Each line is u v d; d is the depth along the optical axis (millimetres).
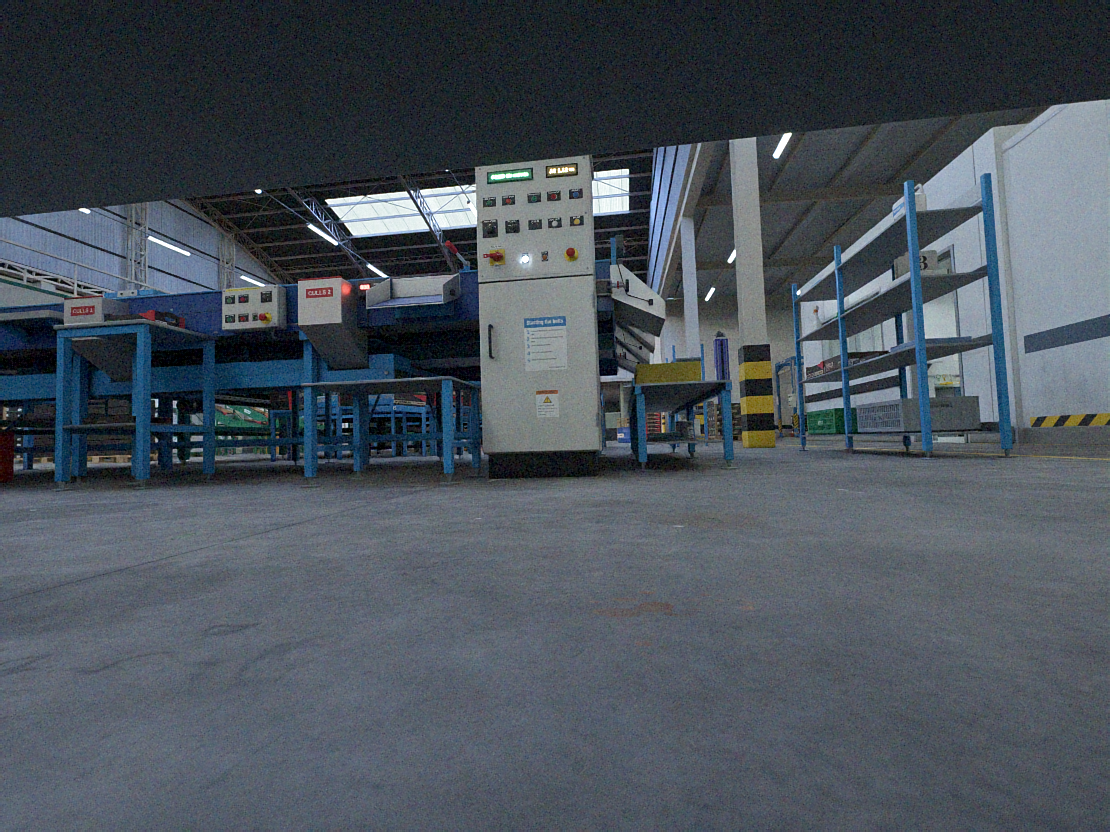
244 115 116
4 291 4374
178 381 3104
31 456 6928
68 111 113
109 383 3169
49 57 98
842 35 98
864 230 13827
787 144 9802
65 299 2915
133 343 2938
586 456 2343
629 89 112
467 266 2807
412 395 7292
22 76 102
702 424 11208
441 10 90
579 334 2344
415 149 132
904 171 10519
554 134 127
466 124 122
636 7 91
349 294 2770
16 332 3074
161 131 121
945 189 5653
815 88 113
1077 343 4158
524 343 2377
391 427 7346
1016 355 4797
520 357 2376
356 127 122
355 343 2812
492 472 2399
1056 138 4278
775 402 19749
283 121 119
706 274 17532
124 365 3065
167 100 111
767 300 19969
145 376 2491
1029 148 4559
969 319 5350
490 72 105
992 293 2796
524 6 90
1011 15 95
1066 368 4270
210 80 105
